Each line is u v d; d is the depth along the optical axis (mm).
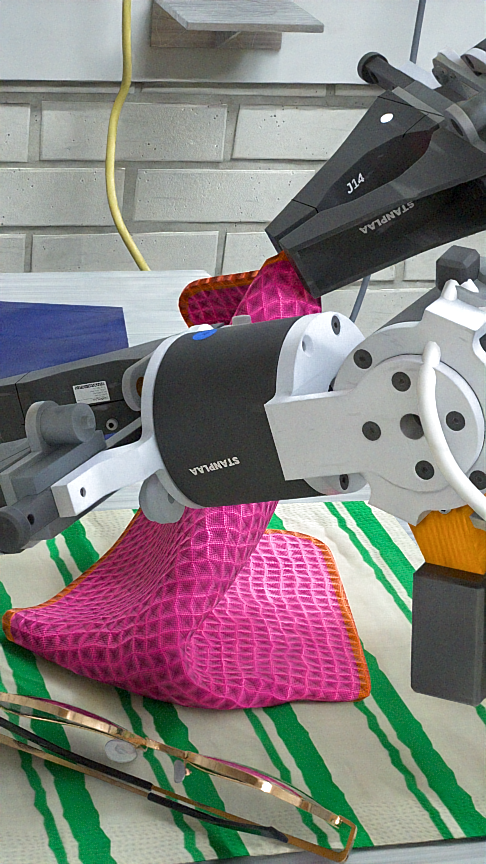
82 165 2460
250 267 2567
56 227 2480
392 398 632
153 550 868
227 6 2343
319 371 672
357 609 891
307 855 729
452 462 625
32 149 2434
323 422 646
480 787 776
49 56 2372
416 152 861
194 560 804
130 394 691
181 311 905
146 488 694
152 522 901
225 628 852
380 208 826
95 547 919
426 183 824
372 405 636
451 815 757
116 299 1198
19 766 761
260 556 920
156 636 794
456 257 635
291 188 2543
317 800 758
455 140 837
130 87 2434
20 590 879
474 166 818
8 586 881
